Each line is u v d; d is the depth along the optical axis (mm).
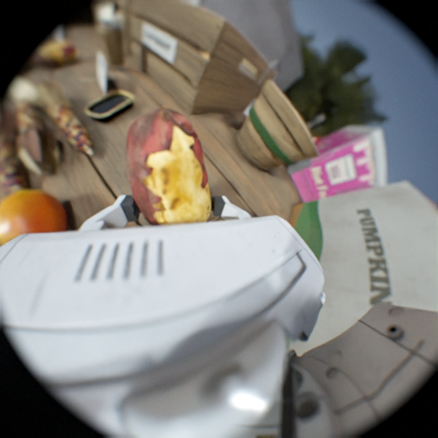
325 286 139
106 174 94
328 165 1443
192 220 73
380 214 120
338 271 139
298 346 84
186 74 106
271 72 152
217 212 97
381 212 119
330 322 84
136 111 117
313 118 6752
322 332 80
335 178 1497
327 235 218
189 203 65
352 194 221
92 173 78
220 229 52
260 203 295
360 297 77
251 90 214
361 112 4437
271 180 360
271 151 218
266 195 321
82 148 55
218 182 220
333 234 205
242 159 282
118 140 103
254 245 52
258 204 289
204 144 212
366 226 140
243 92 210
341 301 97
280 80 1905
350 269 122
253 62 107
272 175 374
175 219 64
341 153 1137
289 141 170
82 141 51
